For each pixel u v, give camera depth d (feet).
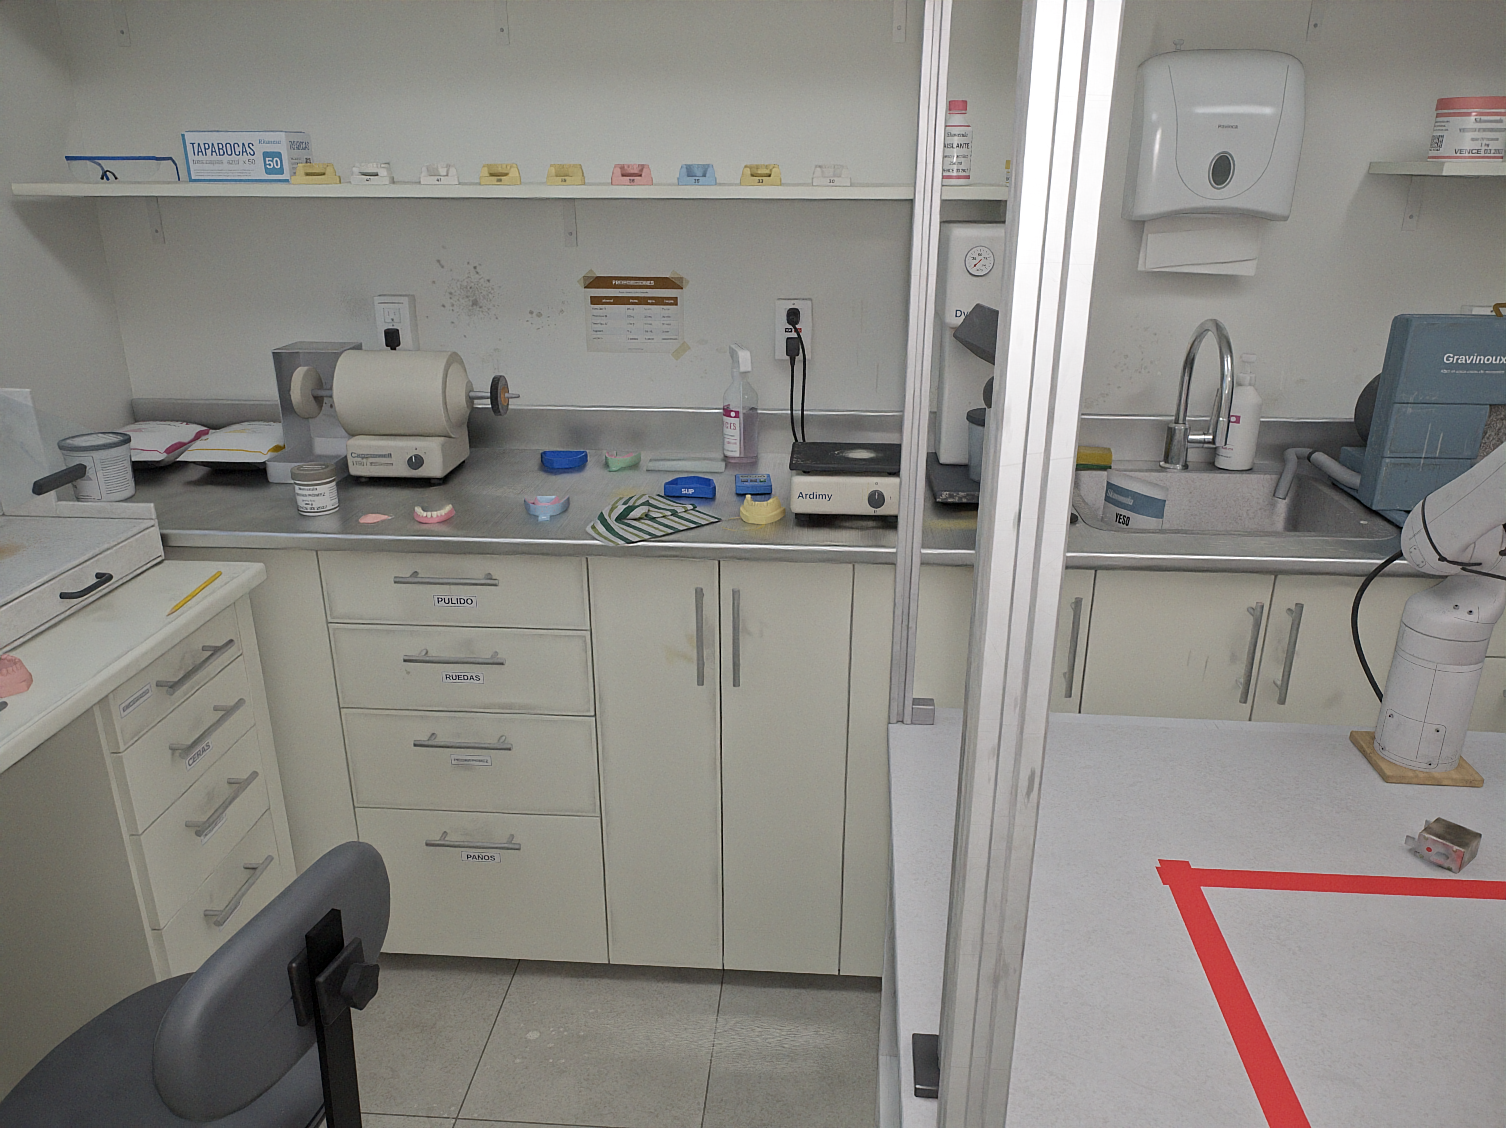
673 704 6.181
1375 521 6.059
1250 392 6.916
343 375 6.595
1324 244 6.867
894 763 4.532
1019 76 1.298
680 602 5.962
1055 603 1.447
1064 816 4.169
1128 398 7.280
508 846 6.445
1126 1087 2.952
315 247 7.301
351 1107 4.018
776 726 6.185
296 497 6.148
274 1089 4.131
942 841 4.015
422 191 6.273
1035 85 1.237
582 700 6.212
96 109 7.091
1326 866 3.877
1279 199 6.458
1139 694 5.965
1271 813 4.190
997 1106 1.748
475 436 7.560
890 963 5.229
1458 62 6.470
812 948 6.697
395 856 6.672
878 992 6.852
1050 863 3.890
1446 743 4.345
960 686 6.021
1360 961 3.418
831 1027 6.576
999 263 5.881
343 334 7.492
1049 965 3.398
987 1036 1.730
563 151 6.985
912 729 4.802
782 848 6.463
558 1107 6.018
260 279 7.400
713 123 6.866
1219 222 6.710
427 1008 6.716
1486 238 6.791
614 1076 6.222
